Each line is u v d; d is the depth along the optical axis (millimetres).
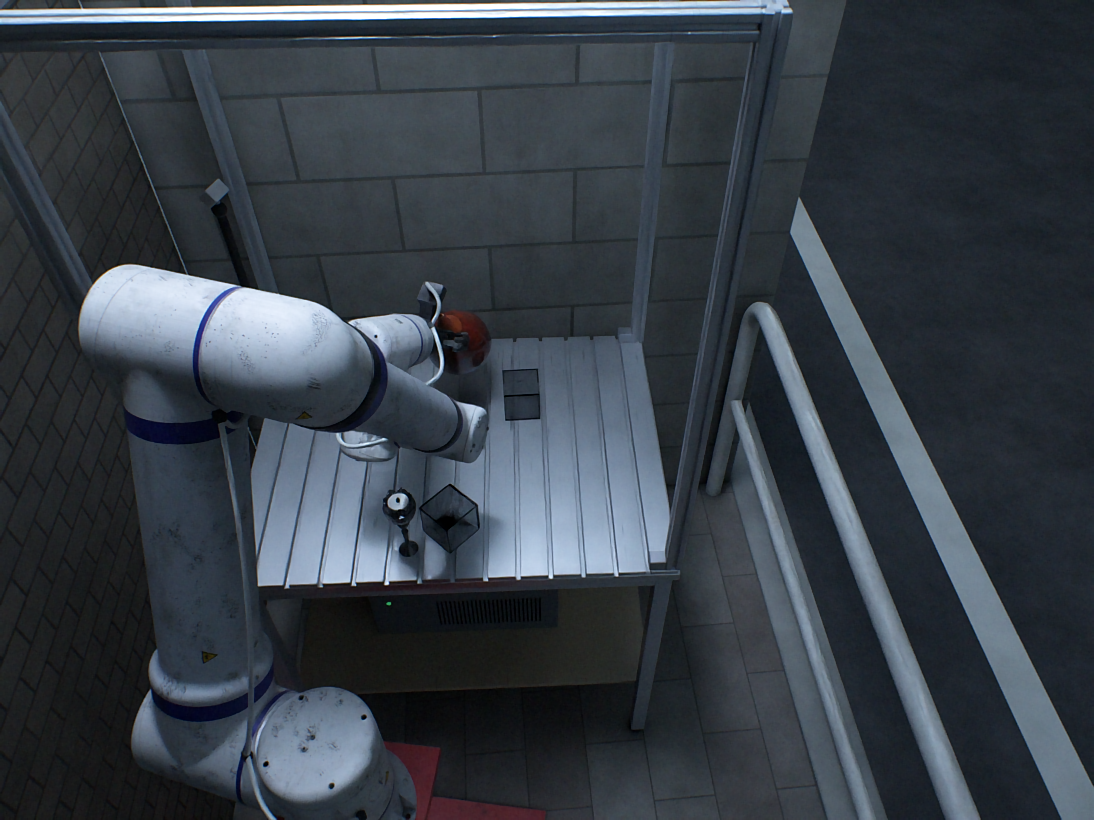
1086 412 3090
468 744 2137
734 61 1691
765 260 2067
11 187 943
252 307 878
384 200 1849
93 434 1453
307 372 863
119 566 1518
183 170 1754
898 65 4954
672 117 1768
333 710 1154
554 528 1649
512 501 1692
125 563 1542
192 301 885
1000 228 3861
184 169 1752
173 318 877
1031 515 2776
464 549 1615
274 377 857
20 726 1188
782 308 3471
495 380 1921
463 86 1678
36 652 1240
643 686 1964
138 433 940
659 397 2391
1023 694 2360
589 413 1854
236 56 1595
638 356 1978
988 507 2797
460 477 1732
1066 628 2500
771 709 2204
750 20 845
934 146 4342
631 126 1774
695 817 2023
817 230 3840
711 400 1249
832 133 4422
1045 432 3023
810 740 2150
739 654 2307
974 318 3438
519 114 1732
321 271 1971
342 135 1730
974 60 5005
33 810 1207
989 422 3053
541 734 2155
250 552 1075
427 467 1764
